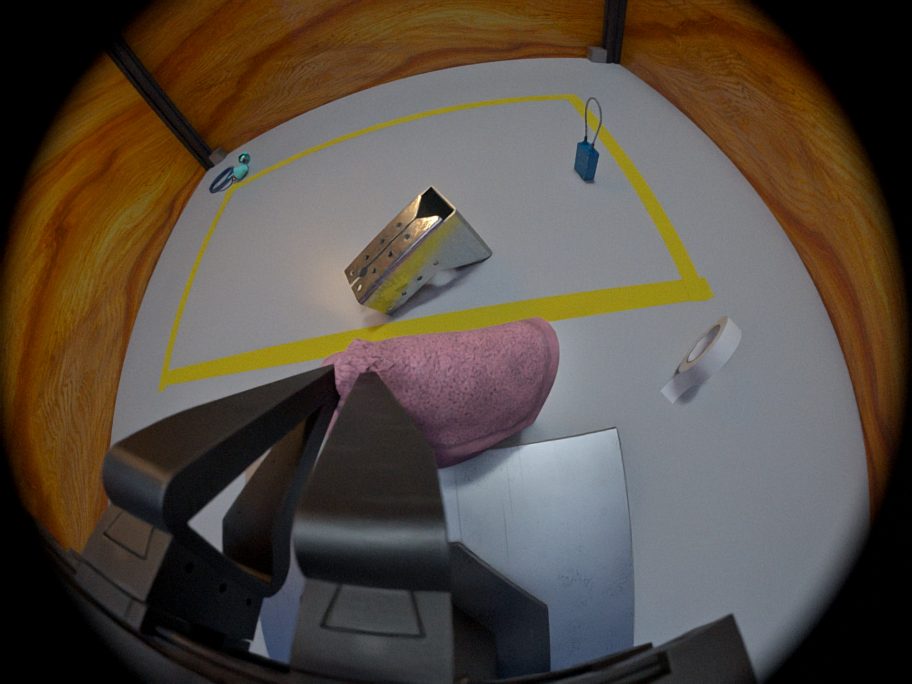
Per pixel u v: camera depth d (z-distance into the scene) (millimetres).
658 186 285
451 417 115
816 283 192
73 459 221
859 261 117
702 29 188
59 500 167
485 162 342
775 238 229
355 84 529
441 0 355
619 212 279
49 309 205
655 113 349
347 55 452
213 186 524
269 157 497
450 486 203
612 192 291
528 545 177
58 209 195
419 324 270
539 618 147
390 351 100
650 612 143
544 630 142
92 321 303
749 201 255
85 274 282
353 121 471
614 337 233
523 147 344
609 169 306
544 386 142
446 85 471
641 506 180
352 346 92
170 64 296
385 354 97
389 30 412
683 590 142
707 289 229
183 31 241
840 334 161
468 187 327
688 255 245
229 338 315
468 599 161
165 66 293
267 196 423
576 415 217
